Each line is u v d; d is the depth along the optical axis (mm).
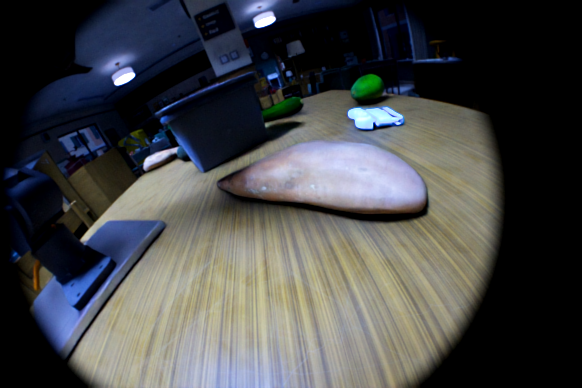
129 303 134
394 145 186
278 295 102
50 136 3000
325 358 65
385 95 393
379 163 98
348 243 113
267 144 352
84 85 2929
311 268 109
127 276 167
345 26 4316
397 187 93
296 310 91
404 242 95
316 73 5275
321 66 5130
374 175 98
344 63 5052
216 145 331
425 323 56
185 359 84
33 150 2533
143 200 365
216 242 165
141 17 1938
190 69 5126
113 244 217
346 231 121
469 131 146
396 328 62
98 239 257
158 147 3970
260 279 116
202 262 149
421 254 83
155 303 126
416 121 216
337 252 111
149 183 475
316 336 76
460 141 140
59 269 154
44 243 140
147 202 342
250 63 1589
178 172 438
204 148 322
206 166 337
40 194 135
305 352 71
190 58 4921
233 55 1528
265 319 93
